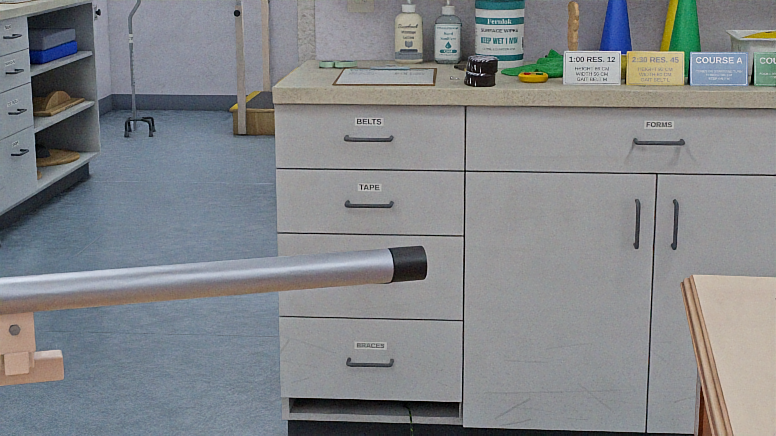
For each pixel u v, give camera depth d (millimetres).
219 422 3499
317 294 3146
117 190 6359
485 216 3070
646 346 3107
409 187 3070
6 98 5384
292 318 3164
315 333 3168
